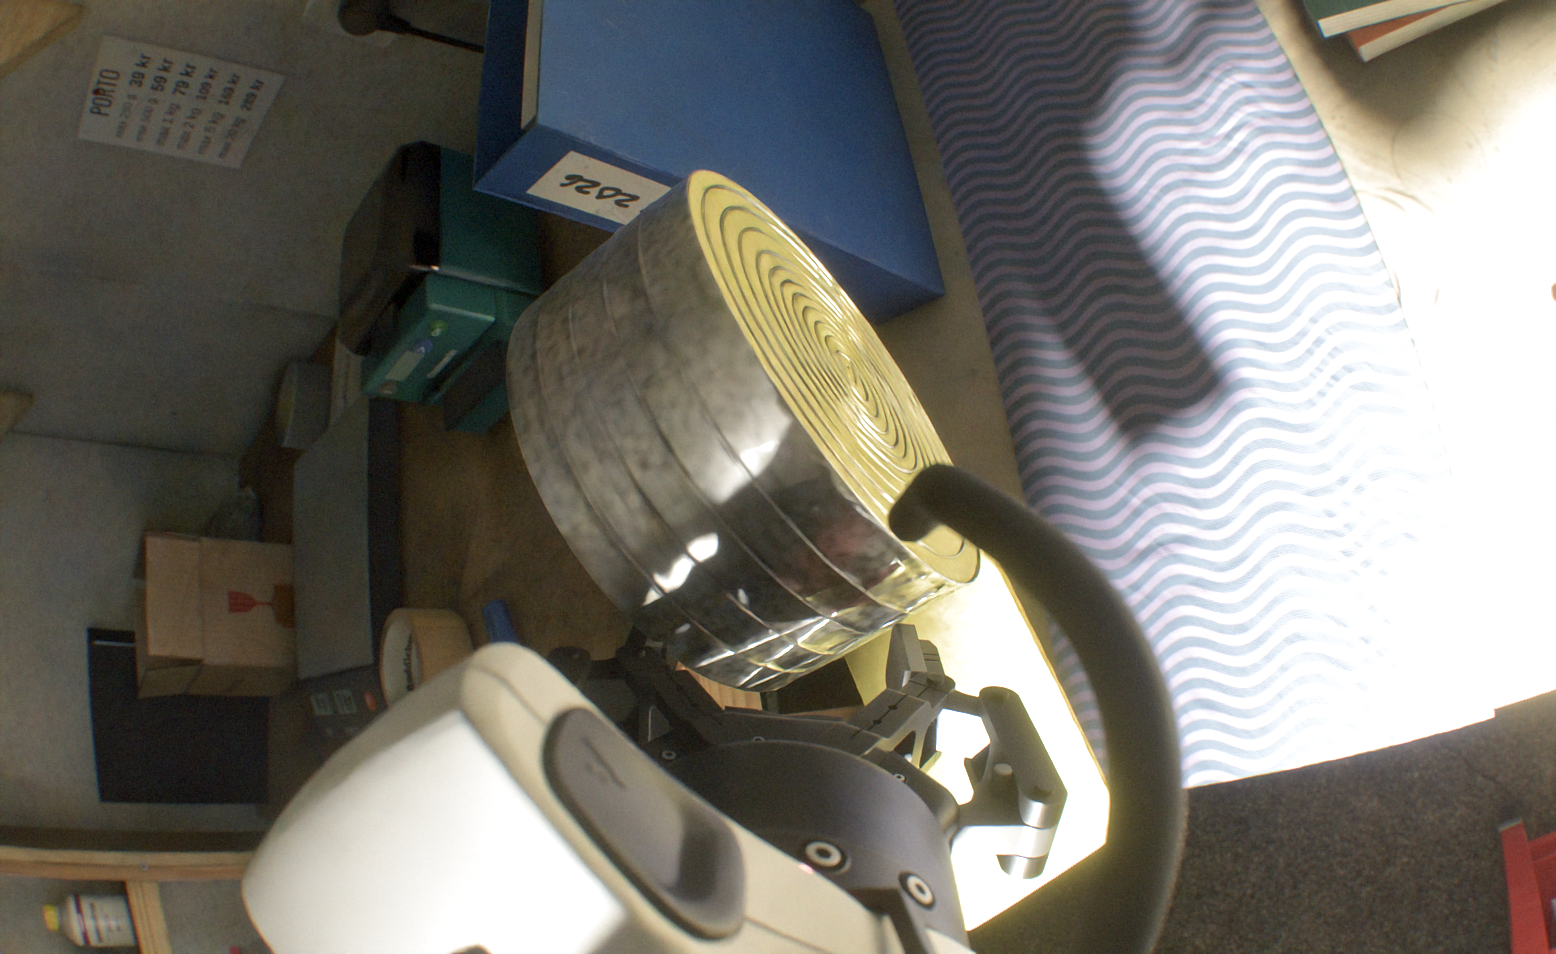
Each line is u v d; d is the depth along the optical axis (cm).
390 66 63.1
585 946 8.5
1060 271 52.6
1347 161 40.3
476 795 8.6
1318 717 39.8
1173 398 47.2
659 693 21.9
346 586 76.4
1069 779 31.2
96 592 110.7
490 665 9.5
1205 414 45.9
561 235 63.2
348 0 48.6
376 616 73.7
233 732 108.8
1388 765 93.8
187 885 108.1
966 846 19.9
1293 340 42.5
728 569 24.5
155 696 97.9
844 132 54.6
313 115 65.8
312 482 86.8
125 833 97.6
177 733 101.4
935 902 13.8
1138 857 6.8
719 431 23.0
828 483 23.0
